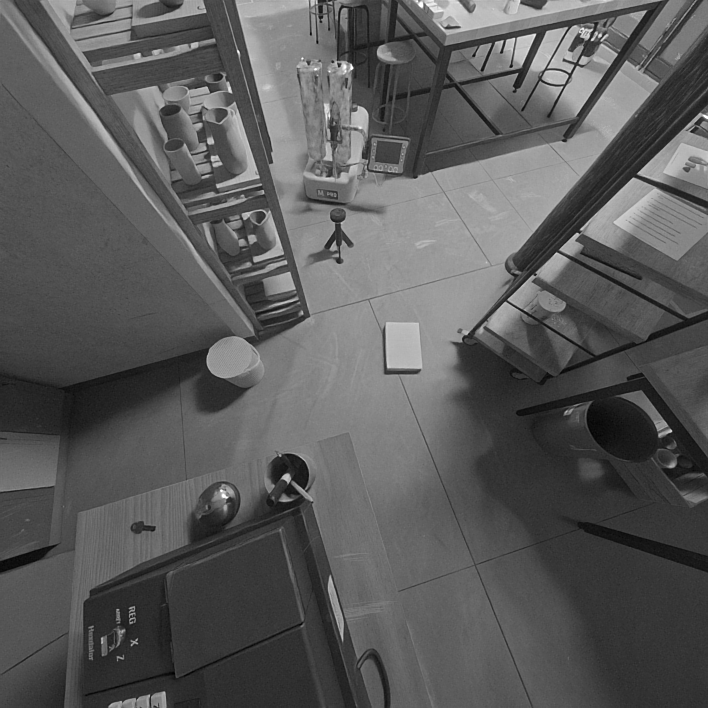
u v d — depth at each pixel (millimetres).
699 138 875
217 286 1121
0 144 553
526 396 1447
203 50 567
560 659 1059
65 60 523
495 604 1130
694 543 1178
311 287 1771
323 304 1718
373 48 2776
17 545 1099
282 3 3420
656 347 1518
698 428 683
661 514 1223
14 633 922
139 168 718
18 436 1210
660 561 1160
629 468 1224
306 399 1492
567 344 1227
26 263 796
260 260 1205
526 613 1115
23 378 1313
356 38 2421
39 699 936
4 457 1139
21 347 1113
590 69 2576
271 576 294
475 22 1354
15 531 1105
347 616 415
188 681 269
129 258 876
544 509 1250
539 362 1203
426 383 1497
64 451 1419
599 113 2321
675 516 1218
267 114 2525
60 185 645
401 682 385
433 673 1060
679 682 1022
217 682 264
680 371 736
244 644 273
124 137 651
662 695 1011
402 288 1738
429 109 1686
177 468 1385
